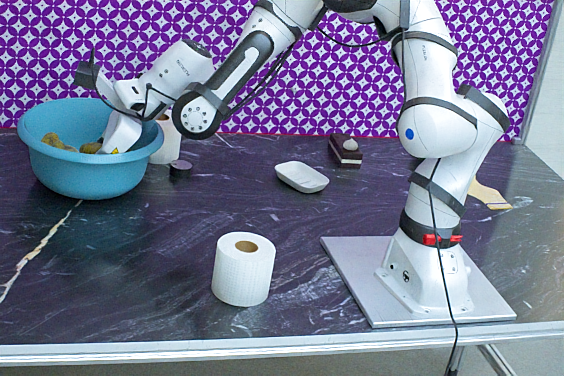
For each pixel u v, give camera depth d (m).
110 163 1.918
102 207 2.001
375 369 3.028
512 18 2.534
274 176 2.268
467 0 2.469
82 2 2.181
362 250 1.991
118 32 2.241
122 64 2.281
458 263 1.834
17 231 1.857
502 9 2.512
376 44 2.454
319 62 2.431
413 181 1.827
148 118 1.971
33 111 2.066
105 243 1.874
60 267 1.770
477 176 2.462
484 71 2.586
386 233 2.102
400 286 1.866
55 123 2.134
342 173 2.344
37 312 1.631
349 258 1.953
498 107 1.777
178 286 1.781
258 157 2.348
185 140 2.369
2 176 2.048
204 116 1.876
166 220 1.996
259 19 1.880
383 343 1.792
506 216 2.277
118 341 1.599
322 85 2.464
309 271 1.907
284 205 2.144
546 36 2.584
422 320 1.788
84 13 2.195
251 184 2.210
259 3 1.895
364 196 2.250
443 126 1.696
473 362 3.144
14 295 1.663
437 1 2.446
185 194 2.114
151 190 2.105
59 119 2.139
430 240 1.807
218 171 2.243
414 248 1.837
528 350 3.256
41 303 1.657
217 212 2.064
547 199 2.405
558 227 2.269
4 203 1.946
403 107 1.719
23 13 2.151
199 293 1.772
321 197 2.209
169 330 1.652
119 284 1.754
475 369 3.109
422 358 3.122
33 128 2.066
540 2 2.536
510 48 2.576
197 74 1.955
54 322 1.614
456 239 1.834
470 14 2.491
